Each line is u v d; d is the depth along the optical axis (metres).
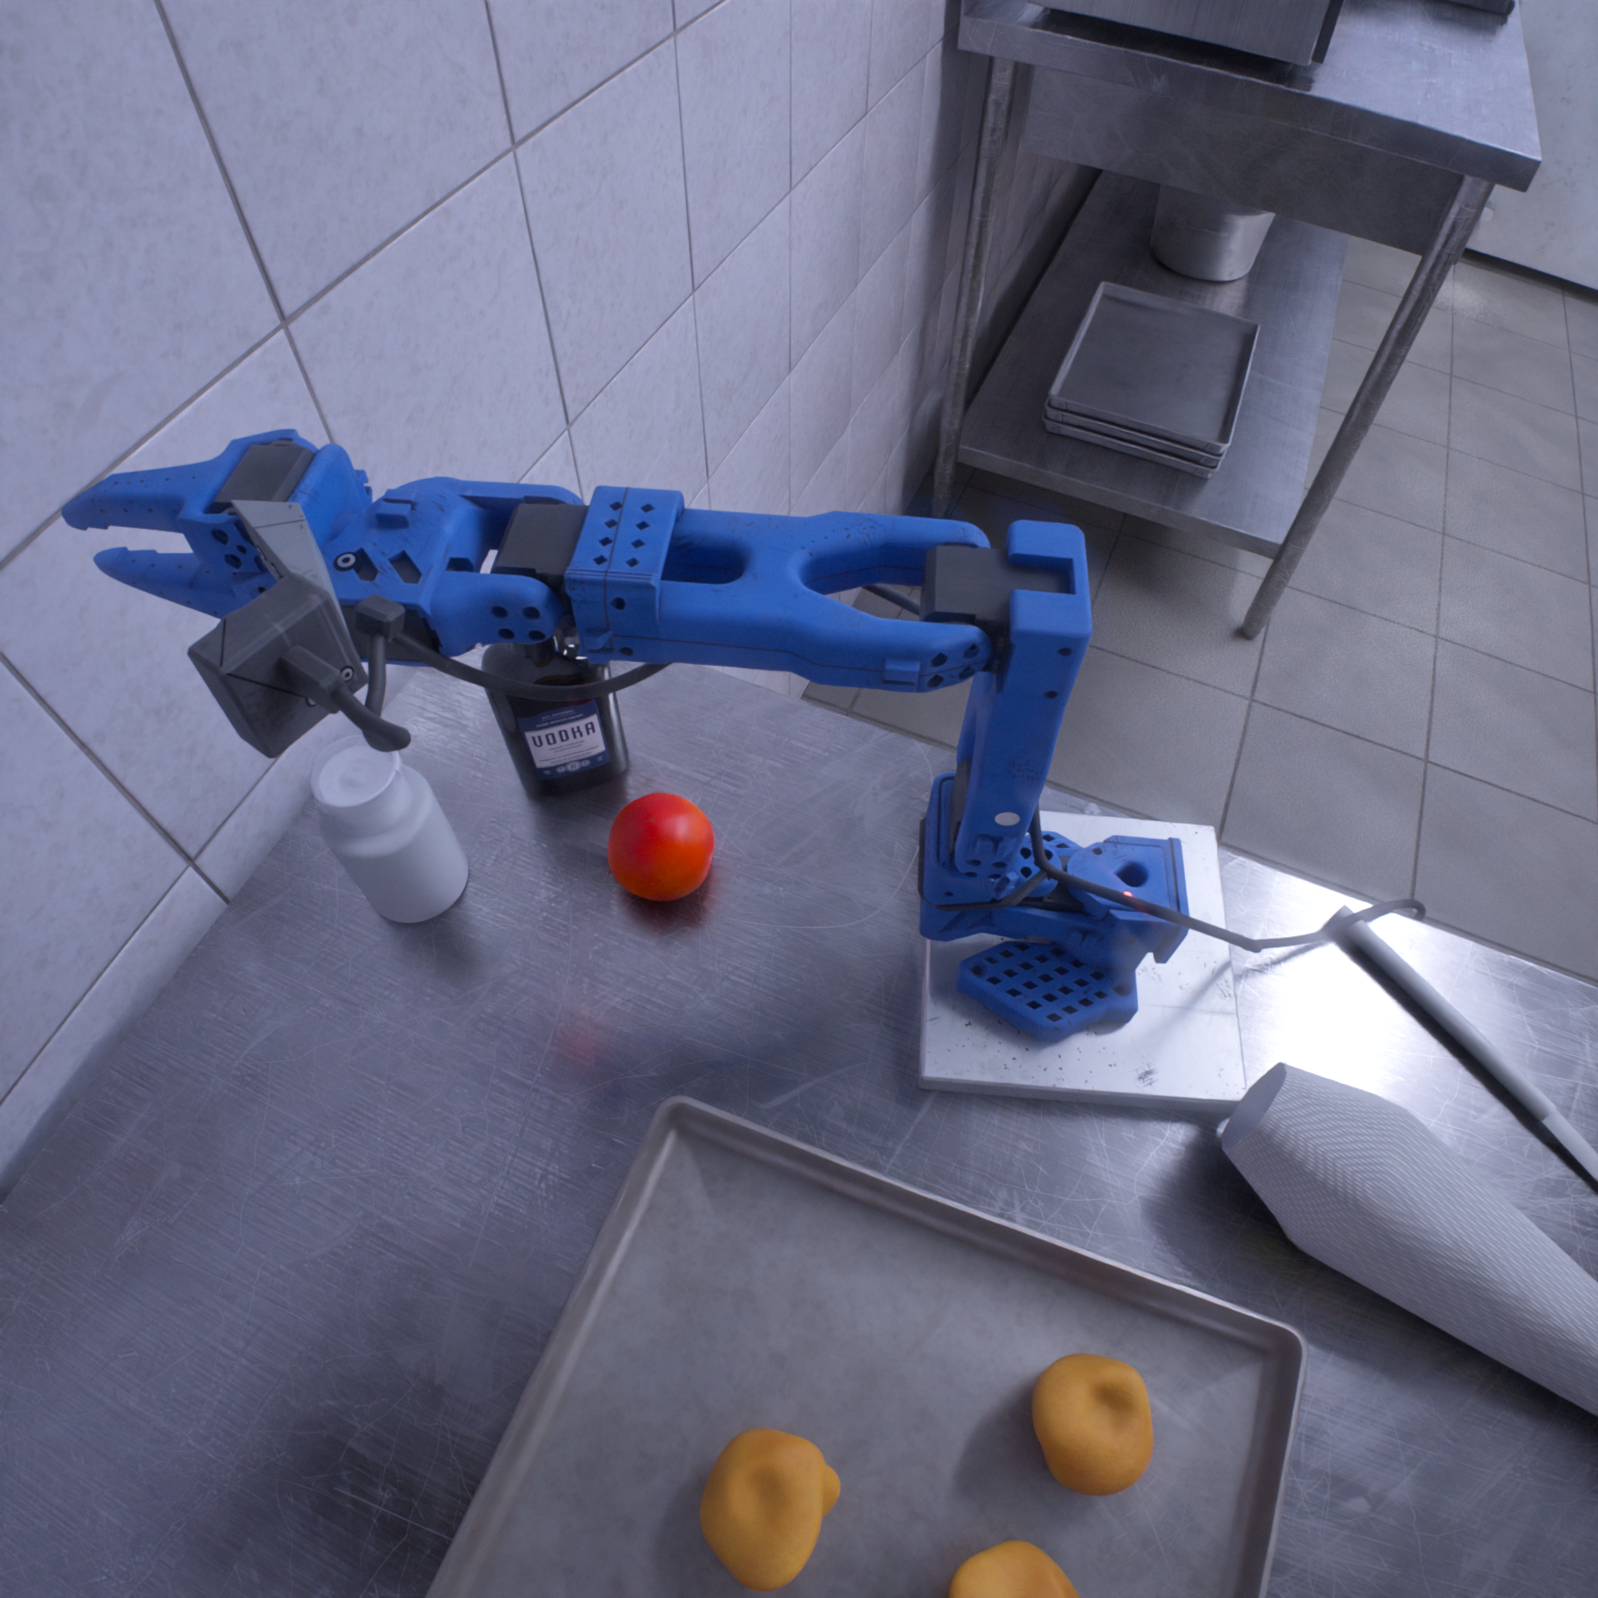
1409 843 1.523
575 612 0.310
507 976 0.524
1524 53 1.188
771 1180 0.472
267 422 0.480
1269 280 2.023
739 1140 0.478
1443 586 1.829
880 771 0.598
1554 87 2.107
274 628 0.252
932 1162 0.478
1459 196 1.090
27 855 0.434
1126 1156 0.481
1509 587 1.836
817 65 0.887
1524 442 2.085
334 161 0.455
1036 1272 0.451
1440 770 1.599
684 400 0.893
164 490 0.309
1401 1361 0.430
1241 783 1.576
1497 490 1.991
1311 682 1.692
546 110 0.579
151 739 0.481
